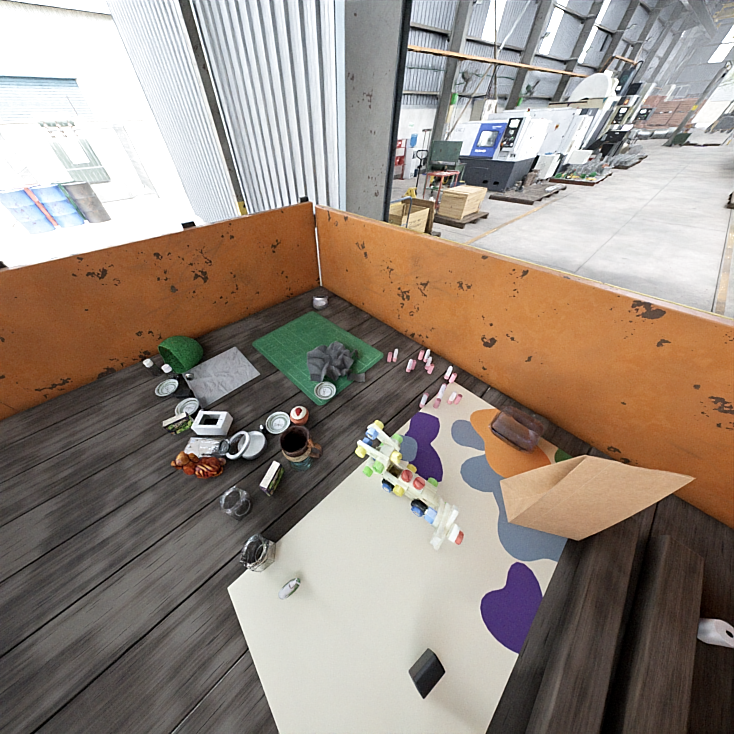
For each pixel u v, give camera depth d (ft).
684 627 1.660
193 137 13.423
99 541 2.248
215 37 7.880
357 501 2.415
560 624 1.778
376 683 1.631
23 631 1.855
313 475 2.609
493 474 2.556
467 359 3.501
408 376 3.569
